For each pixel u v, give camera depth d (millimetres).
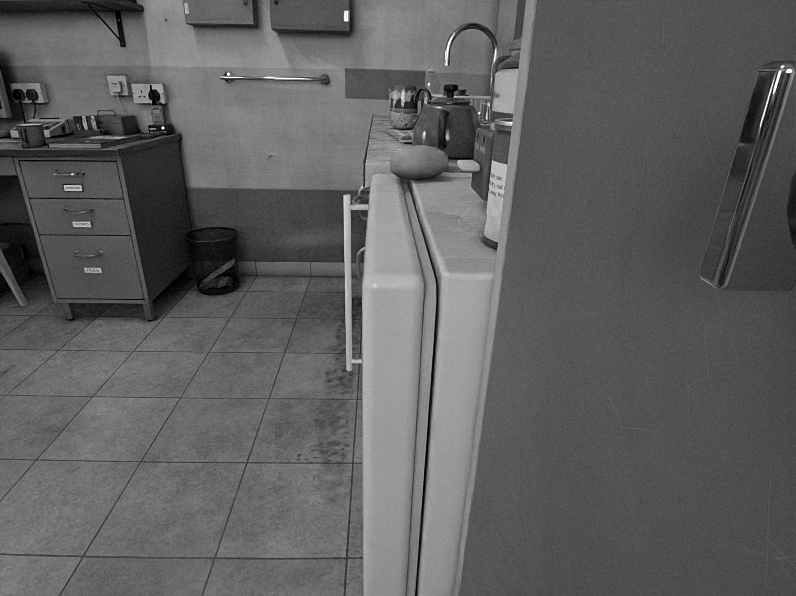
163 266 2136
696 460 126
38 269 2532
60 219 1840
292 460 1335
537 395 255
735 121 113
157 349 1858
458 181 731
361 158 2361
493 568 340
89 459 1305
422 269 420
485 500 369
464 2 2091
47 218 1836
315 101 2242
